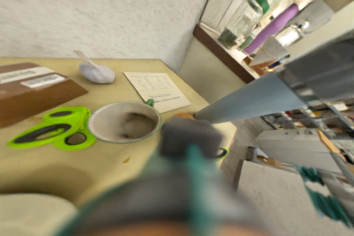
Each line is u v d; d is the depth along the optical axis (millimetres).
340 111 1594
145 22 198
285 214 590
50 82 108
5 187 86
